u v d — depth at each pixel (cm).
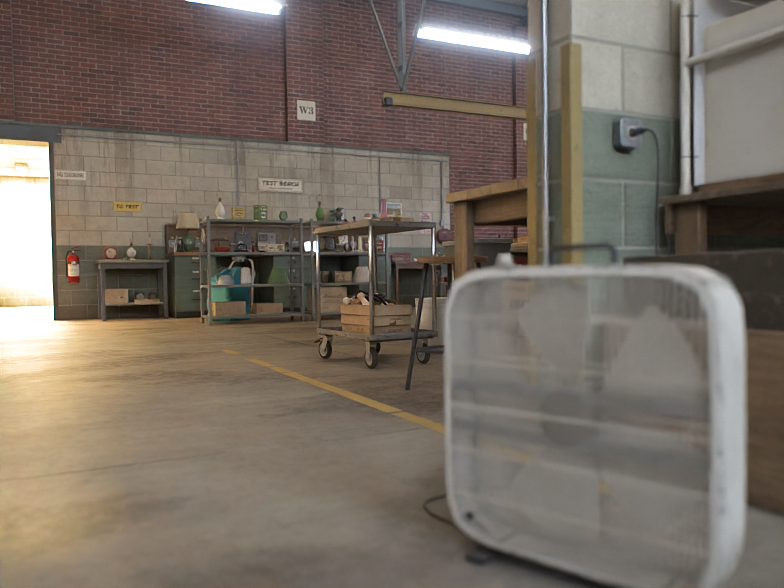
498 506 142.9
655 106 220.5
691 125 227.9
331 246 888.1
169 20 1026.5
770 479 156.5
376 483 182.8
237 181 1065.4
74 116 972.8
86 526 154.0
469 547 138.9
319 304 462.3
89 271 975.8
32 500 172.9
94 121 983.8
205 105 1051.5
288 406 293.9
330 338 461.8
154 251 1013.8
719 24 206.4
